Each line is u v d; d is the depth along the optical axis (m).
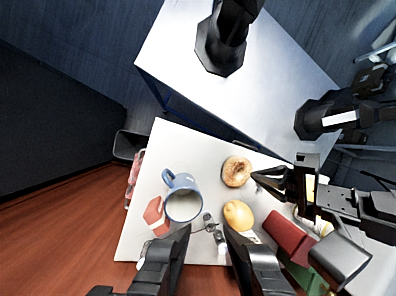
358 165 1.421
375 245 0.323
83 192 0.493
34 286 0.218
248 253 0.076
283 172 0.209
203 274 0.330
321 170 1.516
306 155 0.153
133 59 0.901
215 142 0.286
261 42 0.411
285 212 0.372
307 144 0.525
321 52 1.253
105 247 0.318
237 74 0.409
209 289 0.300
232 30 0.283
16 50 0.287
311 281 0.287
